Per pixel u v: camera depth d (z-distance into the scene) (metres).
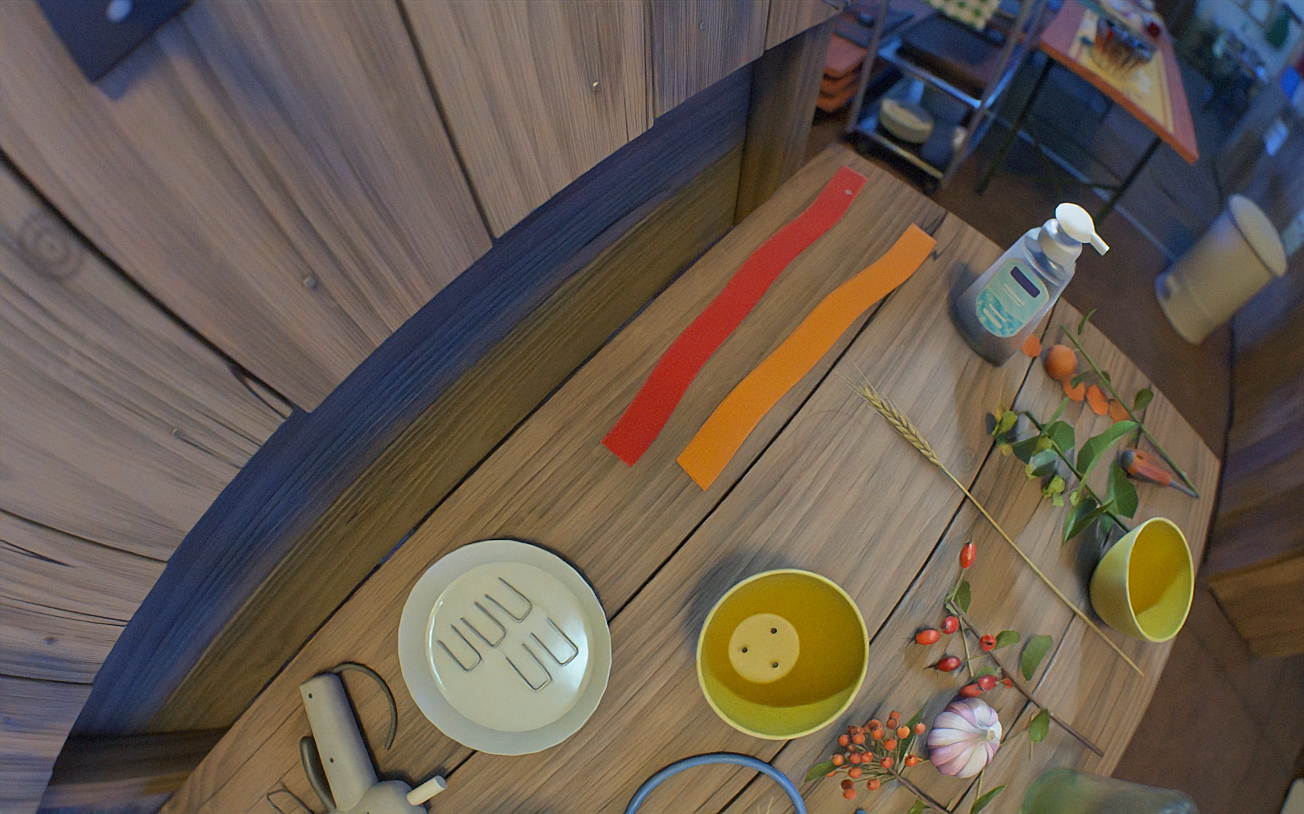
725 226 0.707
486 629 0.340
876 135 1.484
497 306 0.444
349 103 0.160
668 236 0.600
